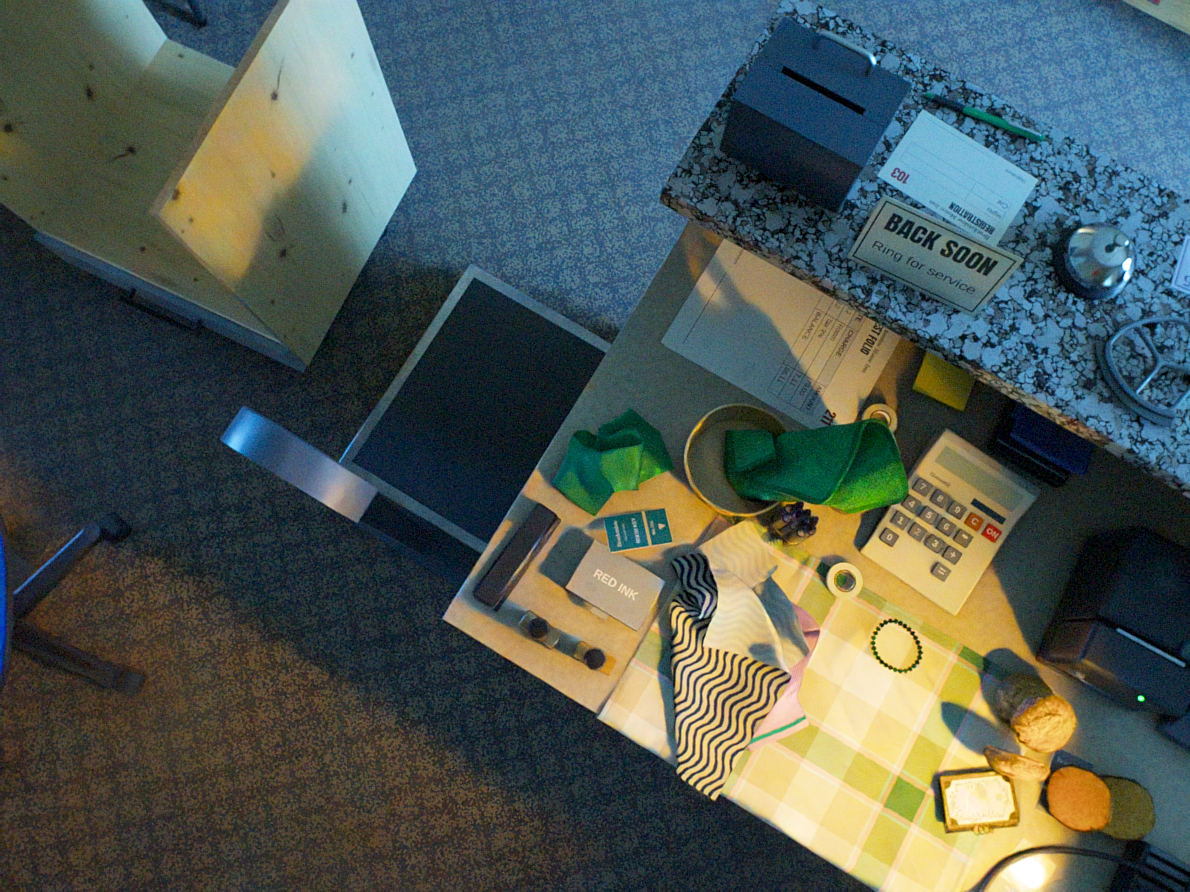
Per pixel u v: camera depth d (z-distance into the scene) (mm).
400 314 2124
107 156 1952
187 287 1895
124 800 1908
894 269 1001
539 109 2231
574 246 2161
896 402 1307
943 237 938
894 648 1238
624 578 1237
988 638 1242
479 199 2183
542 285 2141
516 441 2002
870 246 991
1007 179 1038
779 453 1232
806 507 1276
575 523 1268
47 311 2118
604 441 1255
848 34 1074
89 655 1887
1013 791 1191
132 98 1980
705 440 1285
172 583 1998
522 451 1997
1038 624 1246
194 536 2018
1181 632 1120
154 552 2011
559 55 2261
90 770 1919
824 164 957
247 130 1401
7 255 2145
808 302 1333
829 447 1167
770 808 1193
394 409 2013
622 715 1214
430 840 1898
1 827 1894
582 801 1916
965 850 1187
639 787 1923
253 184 1482
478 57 2258
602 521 1269
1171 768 1210
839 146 931
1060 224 1029
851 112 939
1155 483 1287
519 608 1245
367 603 1993
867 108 940
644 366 1314
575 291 2139
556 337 2049
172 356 2099
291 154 1551
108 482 2040
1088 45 2281
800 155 965
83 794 1909
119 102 1963
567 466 1261
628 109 2233
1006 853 1188
